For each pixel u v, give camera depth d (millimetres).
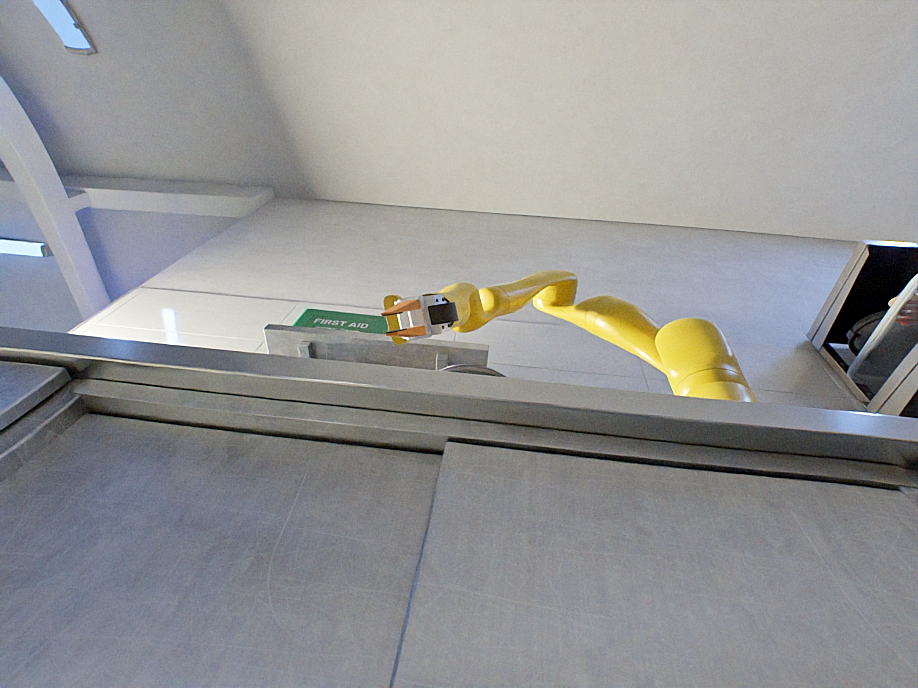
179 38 2468
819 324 1765
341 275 2210
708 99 2386
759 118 2420
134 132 2900
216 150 2932
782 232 2880
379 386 481
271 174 3014
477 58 2381
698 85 2345
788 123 2420
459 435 471
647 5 2128
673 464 458
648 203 2852
